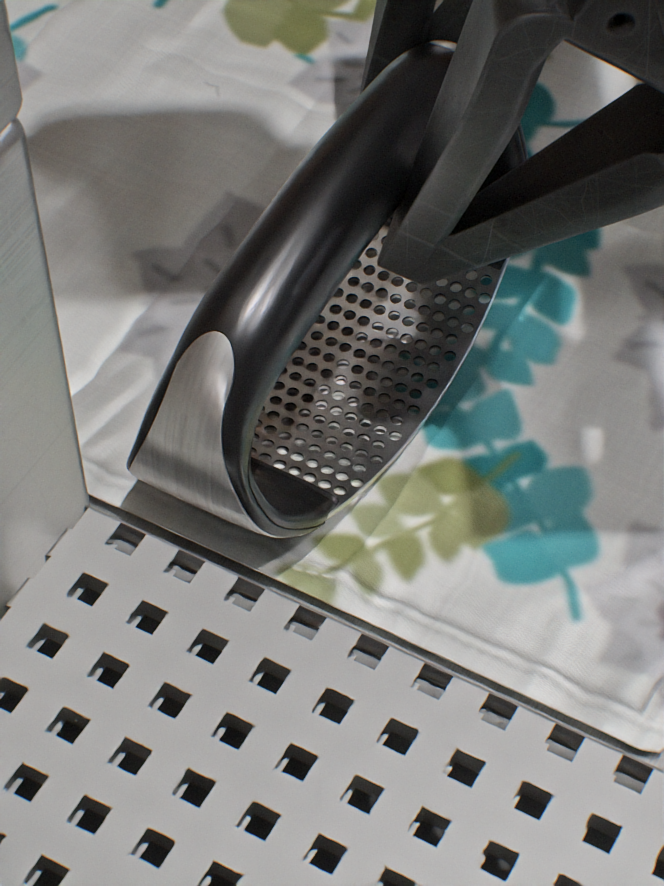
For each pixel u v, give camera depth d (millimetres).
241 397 333
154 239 415
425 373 390
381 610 360
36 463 303
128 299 405
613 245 412
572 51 448
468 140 330
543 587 362
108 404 389
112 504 375
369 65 402
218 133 434
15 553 309
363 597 361
